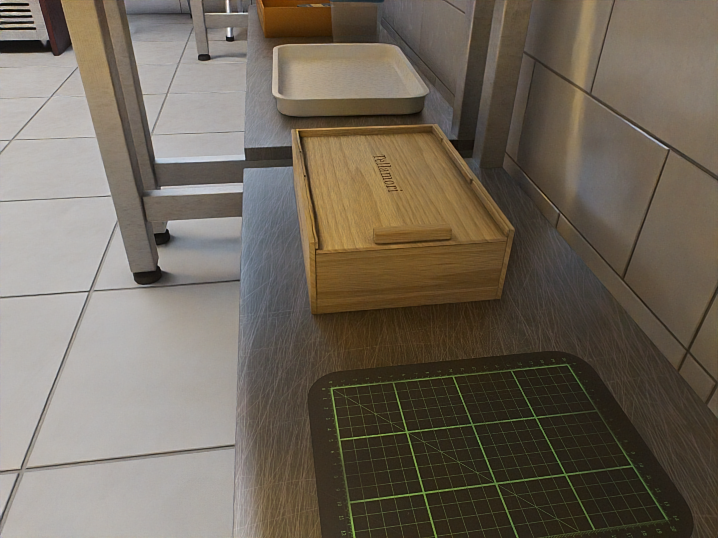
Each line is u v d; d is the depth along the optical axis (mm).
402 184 593
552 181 732
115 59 676
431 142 689
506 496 371
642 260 562
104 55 643
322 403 433
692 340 503
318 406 430
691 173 488
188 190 773
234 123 1363
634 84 555
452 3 1067
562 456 397
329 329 509
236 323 757
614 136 593
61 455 581
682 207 501
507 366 470
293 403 437
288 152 858
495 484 378
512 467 389
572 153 679
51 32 1788
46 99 1479
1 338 723
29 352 703
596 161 629
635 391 454
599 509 364
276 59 1121
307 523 356
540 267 597
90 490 549
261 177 762
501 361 474
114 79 666
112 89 665
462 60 838
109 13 715
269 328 508
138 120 796
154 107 1446
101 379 669
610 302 550
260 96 1040
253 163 868
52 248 898
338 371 461
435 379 456
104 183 1088
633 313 583
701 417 433
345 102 944
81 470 567
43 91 1532
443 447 401
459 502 366
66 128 1316
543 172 755
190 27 2203
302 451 400
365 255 496
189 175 863
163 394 651
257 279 569
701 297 486
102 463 576
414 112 974
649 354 490
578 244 680
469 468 388
